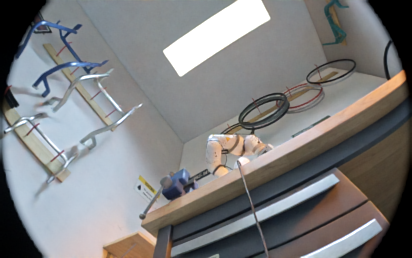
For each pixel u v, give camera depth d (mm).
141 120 2201
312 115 1739
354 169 460
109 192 1228
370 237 211
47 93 1080
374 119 399
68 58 1509
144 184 1623
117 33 2344
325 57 2291
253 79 2517
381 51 1348
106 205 1147
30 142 861
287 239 319
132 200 1387
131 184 1475
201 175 1993
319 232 295
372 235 211
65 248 766
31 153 855
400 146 437
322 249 244
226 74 2513
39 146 904
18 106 825
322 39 2135
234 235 391
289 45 2270
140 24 2278
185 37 1944
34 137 897
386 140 426
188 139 3059
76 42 1735
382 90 392
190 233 464
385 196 520
